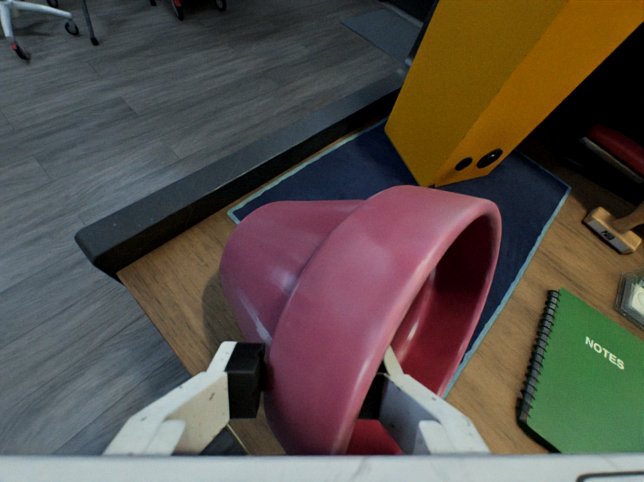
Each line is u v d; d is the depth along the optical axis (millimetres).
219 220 263
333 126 319
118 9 1697
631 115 400
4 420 716
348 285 77
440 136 280
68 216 1010
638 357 259
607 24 193
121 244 208
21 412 729
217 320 220
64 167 1104
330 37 1981
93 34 1472
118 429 748
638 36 354
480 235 137
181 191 237
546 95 245
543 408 220
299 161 318
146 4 1777
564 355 246
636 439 221
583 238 340
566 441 211
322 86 1674
